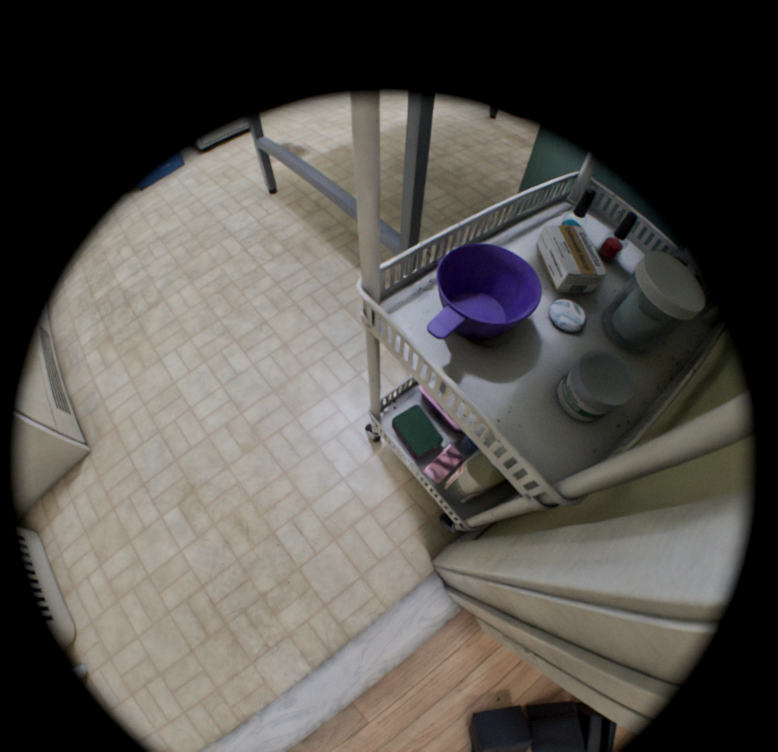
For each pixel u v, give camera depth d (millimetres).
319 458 789
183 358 865
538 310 379
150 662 655
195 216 1031
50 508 745
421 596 702
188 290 932
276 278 941
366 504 759
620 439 331
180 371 854
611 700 243
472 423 313
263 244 982
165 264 966
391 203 1038
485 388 349
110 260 984
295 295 923
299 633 682
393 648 672
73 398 833
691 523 130
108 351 875
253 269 952
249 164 1119
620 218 438
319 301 916
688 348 371
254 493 764
